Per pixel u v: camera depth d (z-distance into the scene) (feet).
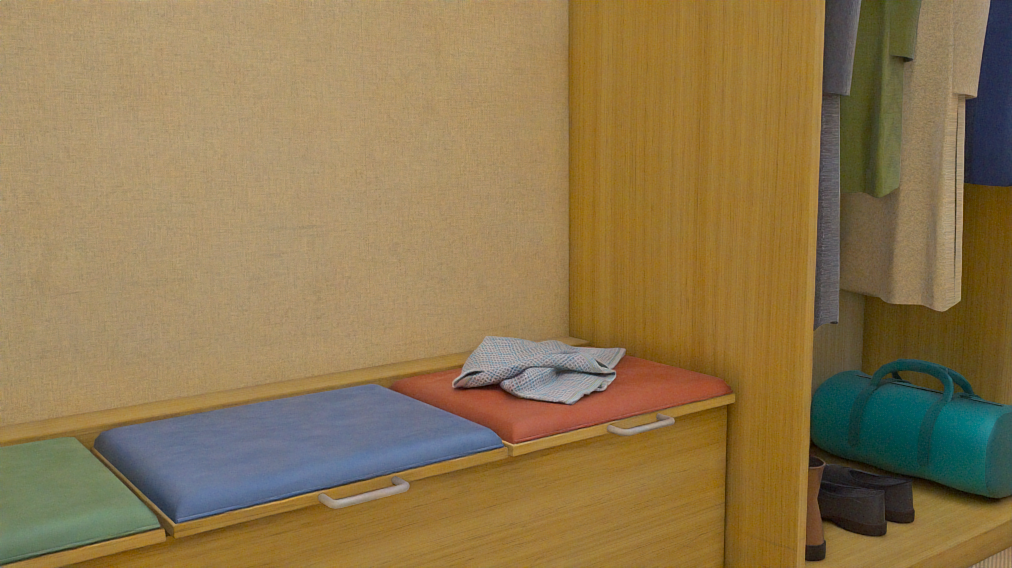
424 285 5.730
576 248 6.268
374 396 4.912
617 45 5.792
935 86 5.957
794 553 5.097
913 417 7.019
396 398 4.871
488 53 5.811
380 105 5.429
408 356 5.720
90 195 4.590
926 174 6.050
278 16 5.028
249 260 5.084
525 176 6.074
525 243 6.133
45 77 4.421
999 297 7.355
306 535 3.909
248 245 5.072
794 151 4.859
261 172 5.069
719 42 5.173
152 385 4.861
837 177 5.313
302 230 5.239
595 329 6.195
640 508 5.021
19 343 4.482
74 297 4.599
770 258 5.040
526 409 4.649
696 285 5.469
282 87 5.084
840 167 5.754
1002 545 6.471
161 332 4.858
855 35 5.133
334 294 5.393
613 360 5.570
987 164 6.688
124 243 4.705
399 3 5.427
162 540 3.498
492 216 5.961
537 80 6.046
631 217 5.835
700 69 5.296
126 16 4.595
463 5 5.672
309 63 5.156
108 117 4.598
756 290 5.133
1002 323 7.356
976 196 7.423
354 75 5.316
